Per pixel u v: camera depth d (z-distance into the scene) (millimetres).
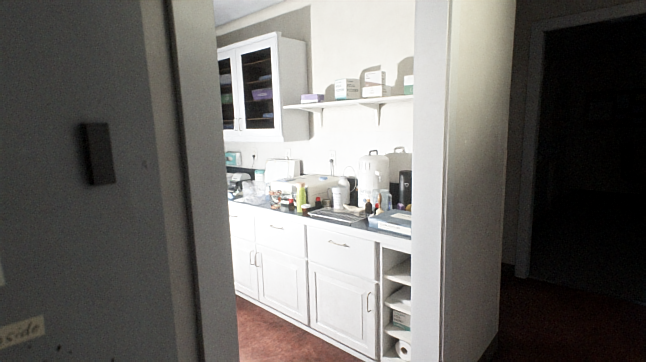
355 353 2191
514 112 3059
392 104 2368
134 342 456
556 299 2813
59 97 377
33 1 356
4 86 346
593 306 2703
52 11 368
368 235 1859
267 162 3192
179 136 598
